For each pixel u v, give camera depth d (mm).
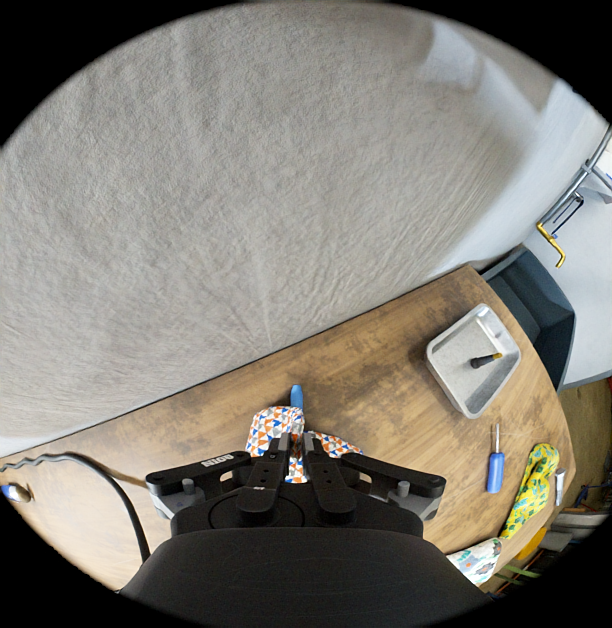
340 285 152
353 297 192
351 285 163
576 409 1092
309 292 138
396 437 190
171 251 57
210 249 66
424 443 188
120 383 109
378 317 258
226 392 194
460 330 260
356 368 223
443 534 120
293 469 141
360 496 58
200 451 160
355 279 156
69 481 81
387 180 72
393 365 230
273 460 90
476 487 156
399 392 215
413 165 67
